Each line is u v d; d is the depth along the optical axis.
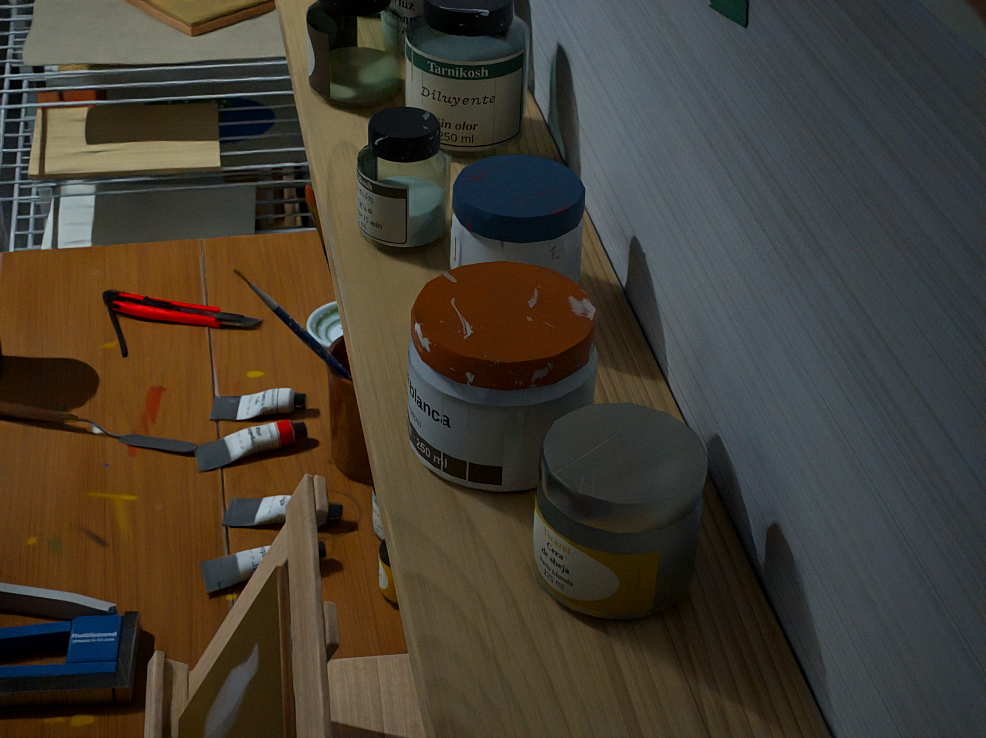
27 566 1.466
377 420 0.810
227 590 1.449
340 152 1.034
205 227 2.219
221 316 1.787
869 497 0.598
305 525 1.129
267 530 1.516
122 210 2.248
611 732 0.650
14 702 1.324
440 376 0.743
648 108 0.840
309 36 1.069
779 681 0.676
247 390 1.691
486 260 0.861
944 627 0.545
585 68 0.965
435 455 0.765
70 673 1.334
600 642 0.690
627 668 0.678
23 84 2.590
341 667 1.304
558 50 1.030
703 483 0.685
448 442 0.754
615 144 0.911
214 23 2.138
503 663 0.678
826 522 0.642
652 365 0.856
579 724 0.653
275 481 1.574
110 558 1.478
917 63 0.529
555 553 0.690
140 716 1.328
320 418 1.657
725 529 0.752
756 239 0.695
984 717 0.522
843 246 0.602
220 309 1.811
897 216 0.553
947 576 0.539
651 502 0.661
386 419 0.811
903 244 0.551
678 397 0.831
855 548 0.615
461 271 0.781
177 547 1.493
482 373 0.726
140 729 1.316
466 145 1.023
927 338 0.538
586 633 0.694
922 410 0.547
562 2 1.008
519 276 0.779
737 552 0.739
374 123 0.911
